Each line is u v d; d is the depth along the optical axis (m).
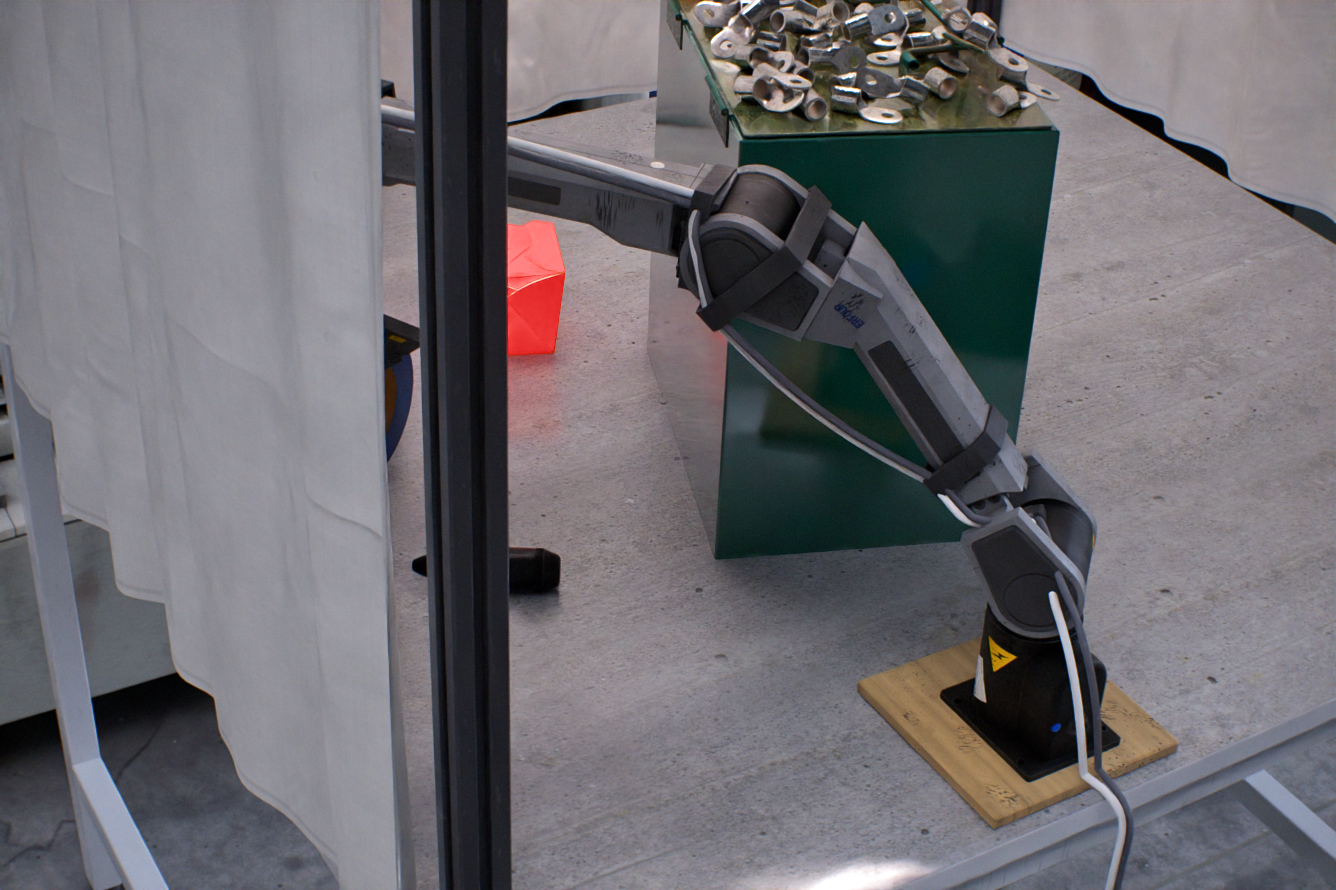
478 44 0.836
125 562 1.473
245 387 1.144
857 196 1.408
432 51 0.831
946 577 1.547
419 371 1.762
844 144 1.384
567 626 1.481
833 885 1.276
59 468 1.558
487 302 0.897
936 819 1.328
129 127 1.210
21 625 2.366
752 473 1.517
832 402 1.496
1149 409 1.757
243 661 1.263
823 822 1.323
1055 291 1.925
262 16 0.958
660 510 1.605
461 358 0.904
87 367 1.408
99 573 2.388
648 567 1.543
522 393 1.739
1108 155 2.183
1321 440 1.727
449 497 0.941
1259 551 1.589
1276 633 1.502
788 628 1.489
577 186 1.257
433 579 0.987
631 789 1.342
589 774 1.353
